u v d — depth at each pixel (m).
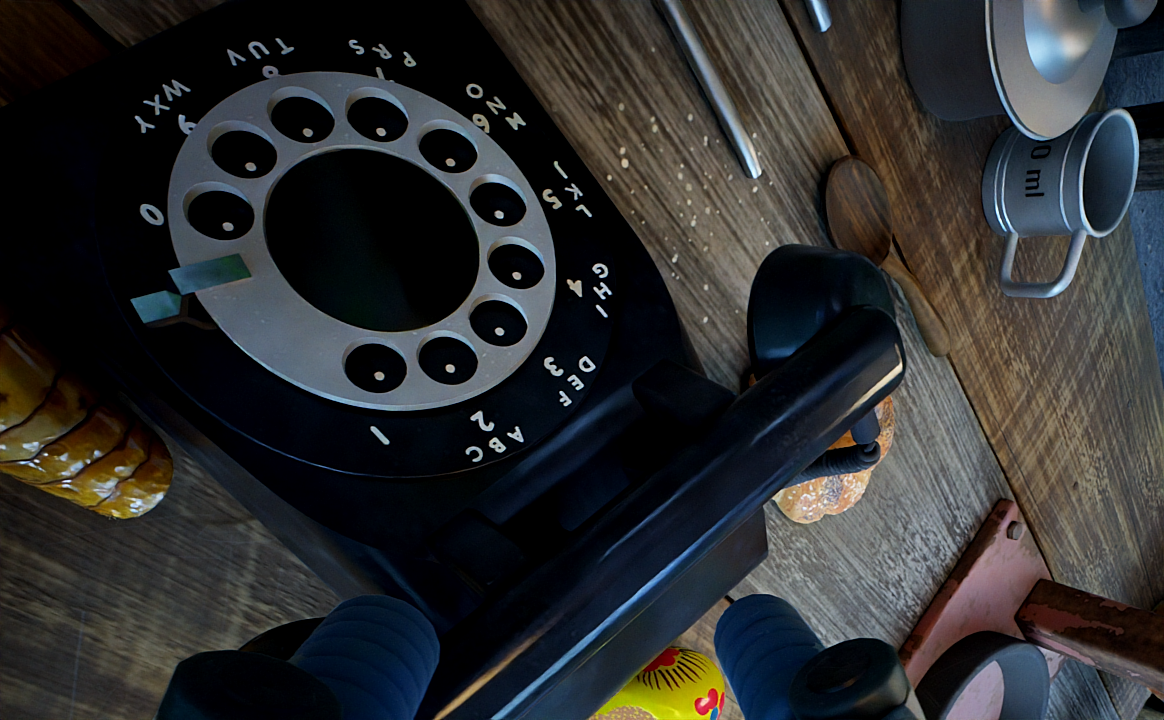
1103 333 0.537
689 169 0.305
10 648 0.228
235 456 0.185
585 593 0.182
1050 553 0.605
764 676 0.103
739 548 0.296
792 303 0.218
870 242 0.371
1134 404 0.602
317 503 0.190
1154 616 0.519
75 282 0.177
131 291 0.179
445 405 0.196
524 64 0.256
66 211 0.178
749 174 0.317
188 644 0.256
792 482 0.310
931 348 0.420
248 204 0.188
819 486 0.378
